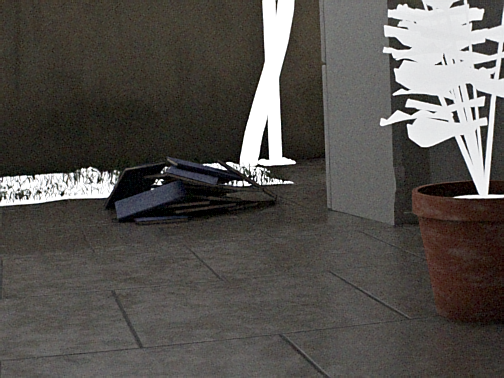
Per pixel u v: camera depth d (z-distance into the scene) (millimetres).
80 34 3889
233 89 4051
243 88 4060
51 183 3585
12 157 3876
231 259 2038
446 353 1309
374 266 1901
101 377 1273
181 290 1770
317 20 4103
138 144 3986
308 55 4109
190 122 4025
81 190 3341
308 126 4139
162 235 2371
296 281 1803
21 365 1336
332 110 2613
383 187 2402
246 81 4060
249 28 4041
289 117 4117
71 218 2713
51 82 3882
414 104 1461
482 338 1369
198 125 4033
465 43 1537
